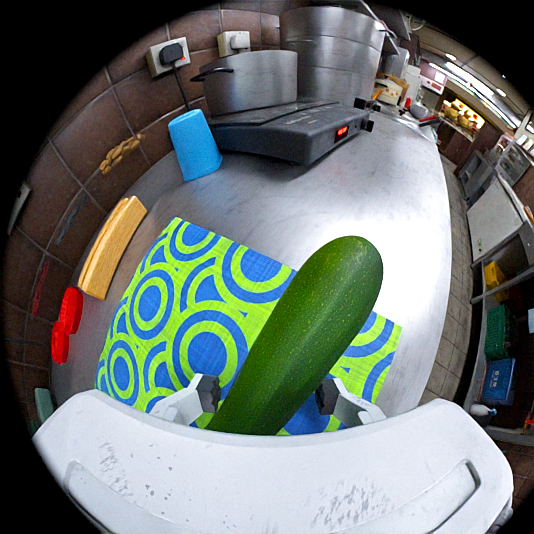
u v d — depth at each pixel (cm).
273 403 7.4
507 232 63.1
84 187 9.5
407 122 37.5
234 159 20.2
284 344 7.8
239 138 16.5
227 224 15.8
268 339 8.2
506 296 74.2
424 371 11.8
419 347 12.5
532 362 35.4
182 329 12.3
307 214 16.2
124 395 9.8
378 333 12.6
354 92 22.1
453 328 97.2
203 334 12.3
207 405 7.7
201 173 18.3
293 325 7.9
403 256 15.1
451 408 5.2
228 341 12.2
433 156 26.7
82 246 15.2
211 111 16.4
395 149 24.0
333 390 9.0
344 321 8.0
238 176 18.5
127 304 12.7
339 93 22.8
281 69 10.5
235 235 15.4
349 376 11.6
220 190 17.6
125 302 12.8
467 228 134.3
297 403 8.0
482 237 101.9
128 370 10.7
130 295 13.0
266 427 7.3
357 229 15.9
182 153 14.3
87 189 10.5
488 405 58.9
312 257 9.2
